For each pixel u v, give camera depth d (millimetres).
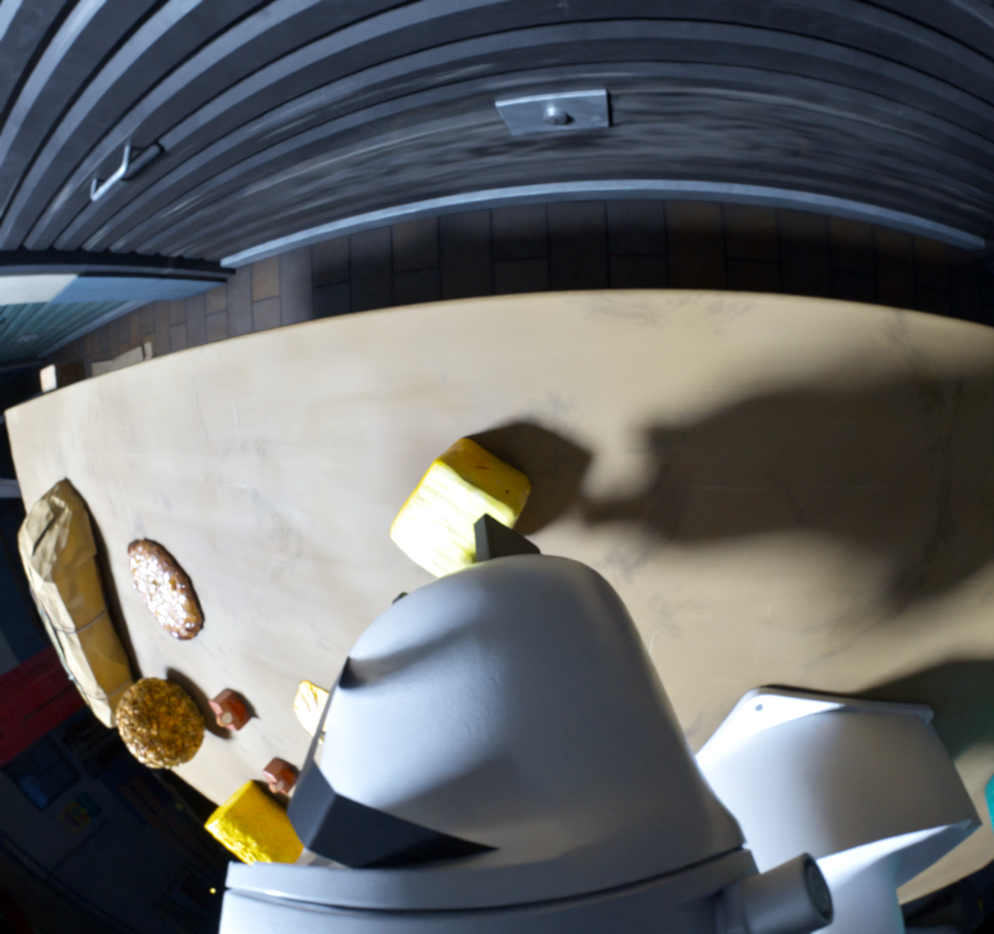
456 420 143
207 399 179
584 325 123
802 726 122
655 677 52
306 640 201
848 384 102
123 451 221
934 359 88
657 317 116
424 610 64
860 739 102
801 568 120
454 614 60
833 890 57
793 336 105
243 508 188
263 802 292
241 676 241
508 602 59
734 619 132
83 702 1318
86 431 240
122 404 209
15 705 895
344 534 171
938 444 94
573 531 141
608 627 56
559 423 133
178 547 222
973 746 99
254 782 314
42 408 279
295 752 253
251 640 220
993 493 86
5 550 2306
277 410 166
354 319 145
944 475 95
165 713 253
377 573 171
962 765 103
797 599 123
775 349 108
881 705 115
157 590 234
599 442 131
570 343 126
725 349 113
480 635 55
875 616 114
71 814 2176
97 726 1429
